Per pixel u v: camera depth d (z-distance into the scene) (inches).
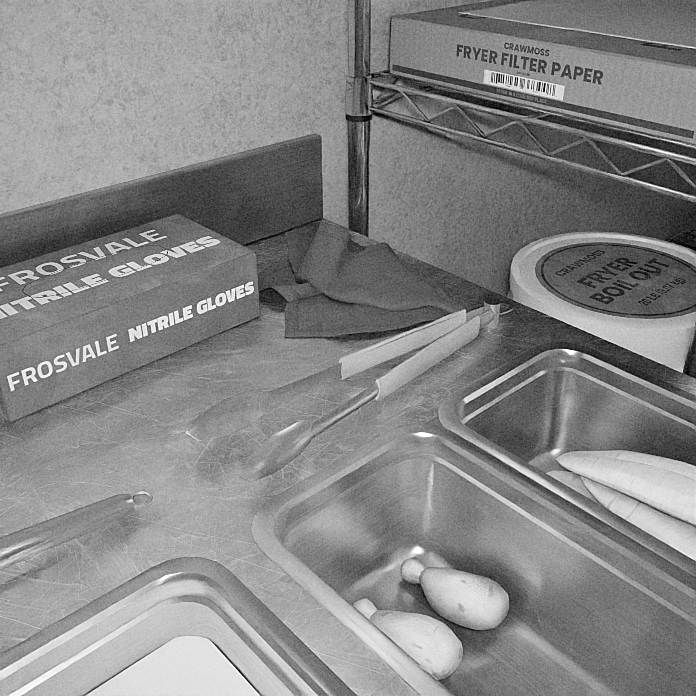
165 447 22.48
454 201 45.86
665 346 31.53
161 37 29.97
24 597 17.89
